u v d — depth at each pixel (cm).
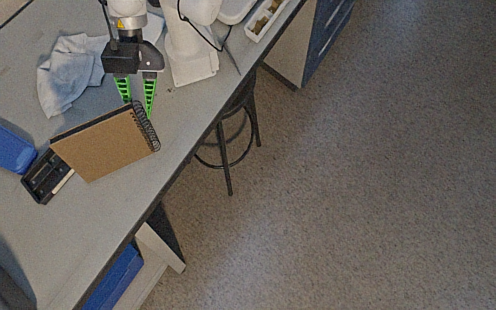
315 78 202.7
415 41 210.9
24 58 104.0
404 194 177.9
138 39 71.4
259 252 168.7
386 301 160.3
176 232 172.6
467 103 195.6
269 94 199.5
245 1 105.7
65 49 102.2
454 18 216.6
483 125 190.8
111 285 128.8
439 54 207.4
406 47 209.4
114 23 68.3
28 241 85.0
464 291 161.3
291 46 172.3
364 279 163.8
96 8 110.3
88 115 96.9
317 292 162.1
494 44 209.3
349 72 203.8
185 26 86.4
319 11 145.5
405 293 161.4
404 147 186.9
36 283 81.6
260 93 199.8
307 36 159.7
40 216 87.1
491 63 204.6
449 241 169.3
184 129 95.1
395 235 170.7
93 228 85.9
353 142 188.3
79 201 88.4
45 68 99.1
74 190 89.4
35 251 84.1
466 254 167.1
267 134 190.7
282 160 185.2
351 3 177.0
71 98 98.4
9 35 107.0
